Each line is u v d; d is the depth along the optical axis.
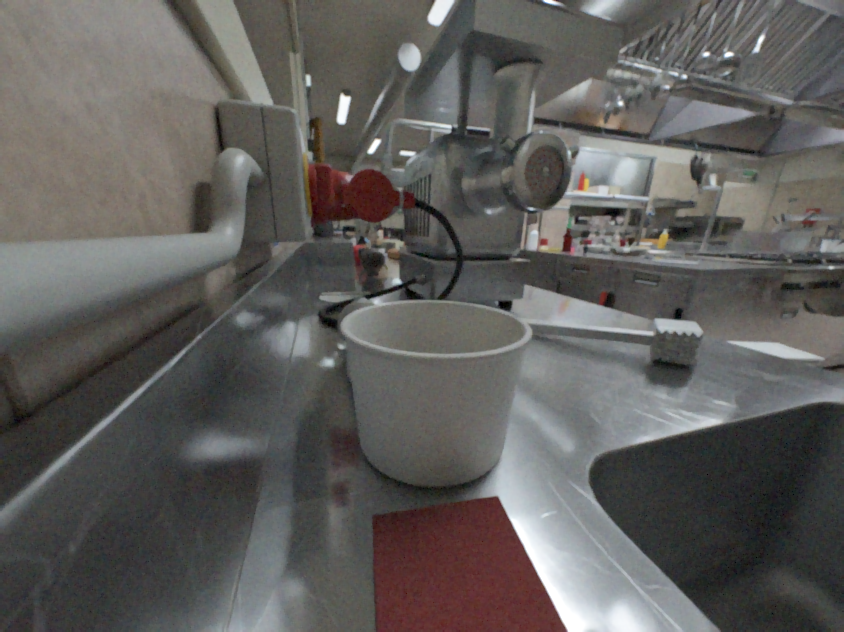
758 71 1.351
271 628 0.133
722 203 7.525
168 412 0.099
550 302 0.765
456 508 0.173
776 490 0.353
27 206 0.083
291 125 0.260
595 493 0.250
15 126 0.081
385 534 0.157
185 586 0.103
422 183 0.659
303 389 0.327
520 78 0.470
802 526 0.368
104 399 0.081
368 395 0.197
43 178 0.088
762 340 2.074
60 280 0.064
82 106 0.105
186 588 0.103
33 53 0.088
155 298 0.140
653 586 0.153
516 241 0.659
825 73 2.509
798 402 0.328
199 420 0.121
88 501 0.066
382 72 3.971
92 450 0.068
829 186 5.961
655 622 0.139
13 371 0.076
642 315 1.984
